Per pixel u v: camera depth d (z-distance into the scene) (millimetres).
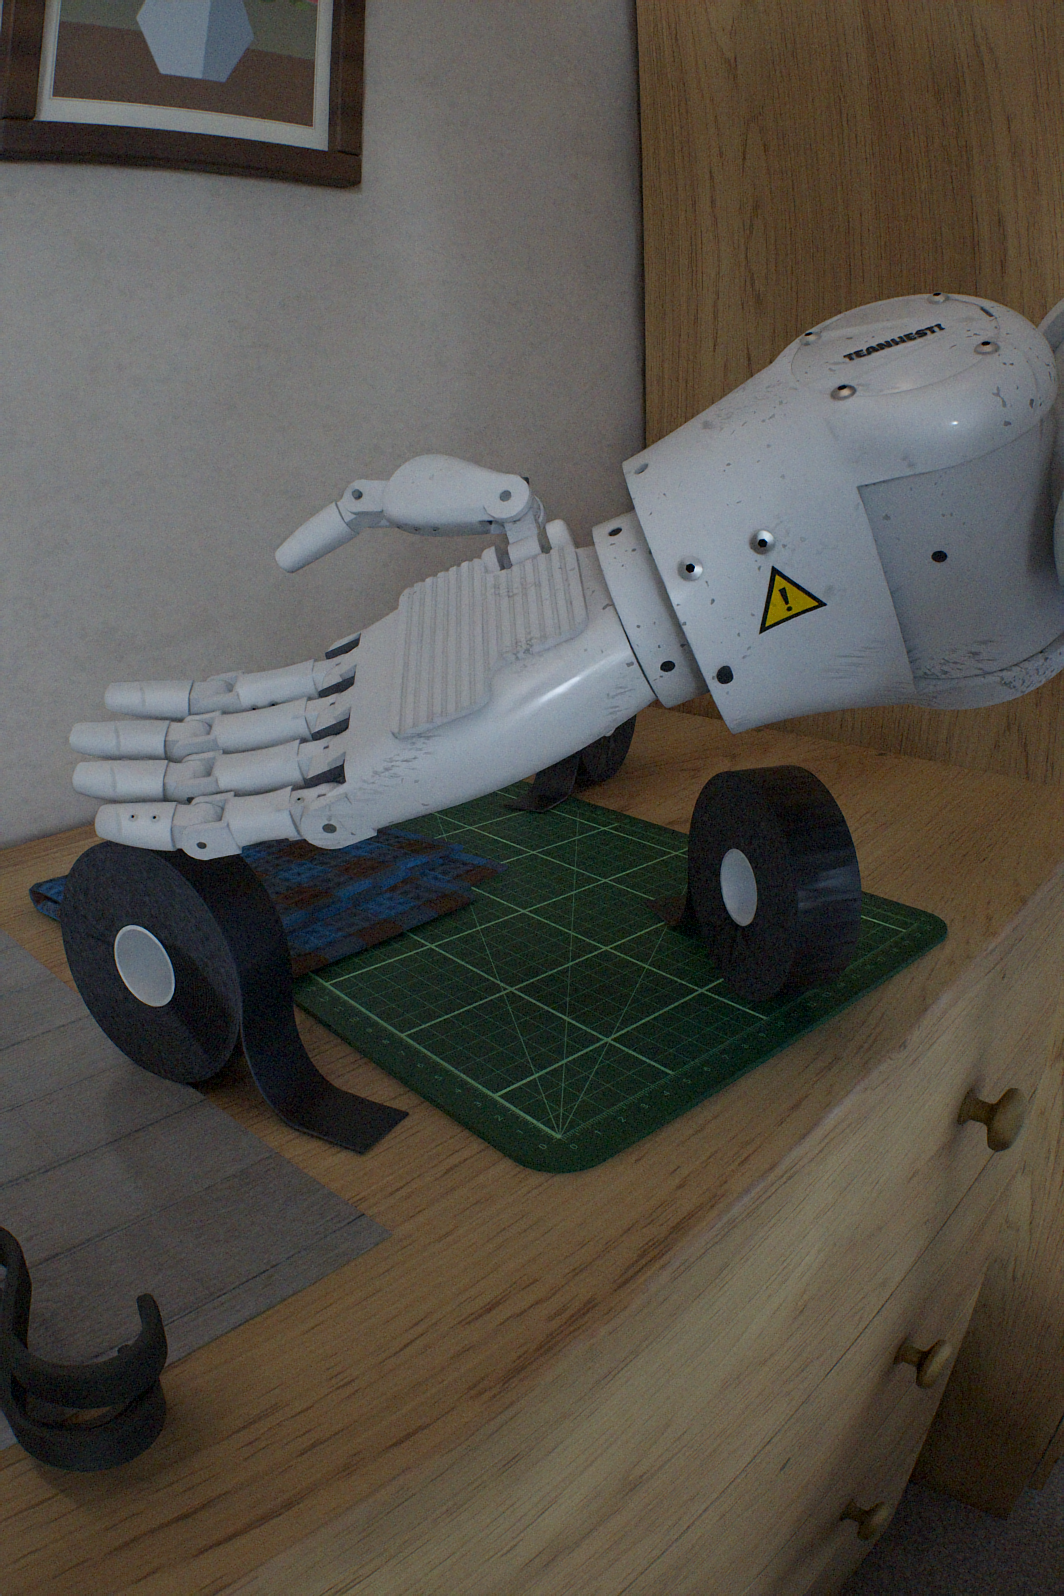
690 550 241
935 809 586
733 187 770
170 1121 307
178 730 315
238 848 285
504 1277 247
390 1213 271
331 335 656
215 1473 181
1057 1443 815
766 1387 372
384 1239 260
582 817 573
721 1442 352
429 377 727
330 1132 303
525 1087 326
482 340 757
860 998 381
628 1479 295
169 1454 184
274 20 541
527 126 737
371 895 462
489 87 698
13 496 521
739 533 237
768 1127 306
